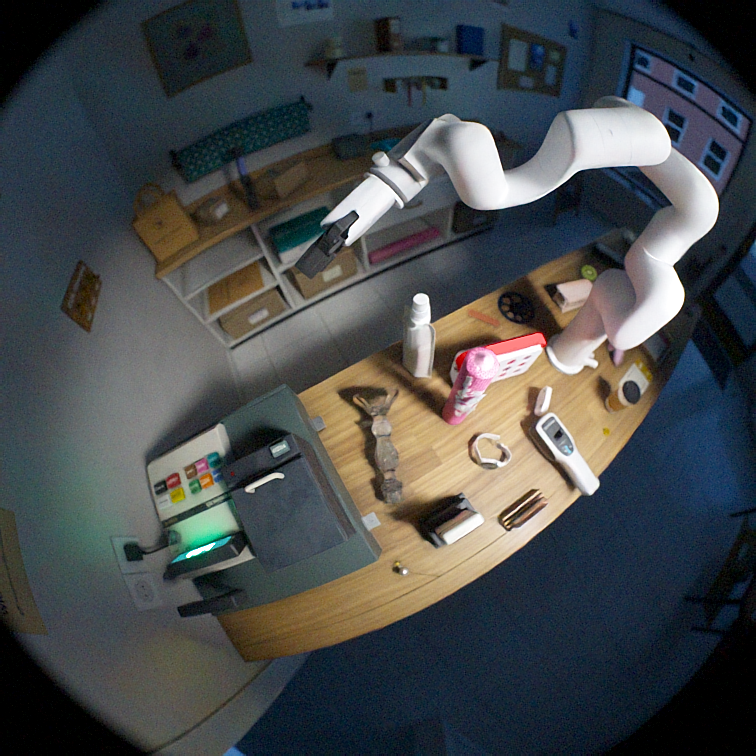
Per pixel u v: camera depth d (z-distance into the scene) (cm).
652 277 30.6
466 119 157.3
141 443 59.3
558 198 206.8
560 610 94.4
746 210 63.8
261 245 134.7
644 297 32.5
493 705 64.7
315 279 179.6
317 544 36.1
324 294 191.2
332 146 140.9
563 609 94.3
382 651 95.9
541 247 216.8
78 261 50.0
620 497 119.9
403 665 90.2
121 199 85.1
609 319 42.4
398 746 49.3
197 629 34.4
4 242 16.7
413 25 81.1
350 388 69.6
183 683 17.5
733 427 114.1
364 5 62.2
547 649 81.9
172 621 30.3
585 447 57.0
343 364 176.8
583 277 81.7
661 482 116.7
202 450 49.3
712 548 73.7
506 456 58.7
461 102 144.2
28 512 14.3
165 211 92.4
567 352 62.3
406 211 163.1
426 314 50.2
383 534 53.3
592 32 72.1
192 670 22.5
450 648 93.7
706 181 13.6
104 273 65.6
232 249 144.9
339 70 99.1
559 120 20.9
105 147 64.0
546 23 75.5
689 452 119.7
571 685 59.0
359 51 91.3
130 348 72.1
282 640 40.8
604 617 83.2
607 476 127.8
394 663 91.3
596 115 17.4
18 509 12.2
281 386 59.9
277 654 38.5
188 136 92.0
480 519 39.8
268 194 118.6
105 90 37.9
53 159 29.1
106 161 68.7
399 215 163.3
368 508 56.2
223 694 21.9
